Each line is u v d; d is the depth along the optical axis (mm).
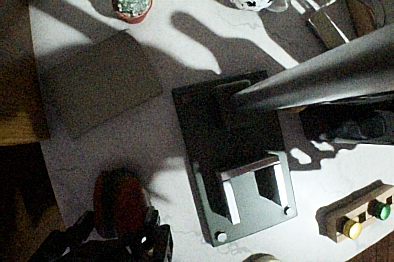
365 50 90
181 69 342
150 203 305
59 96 305
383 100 209
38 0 305
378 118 220
